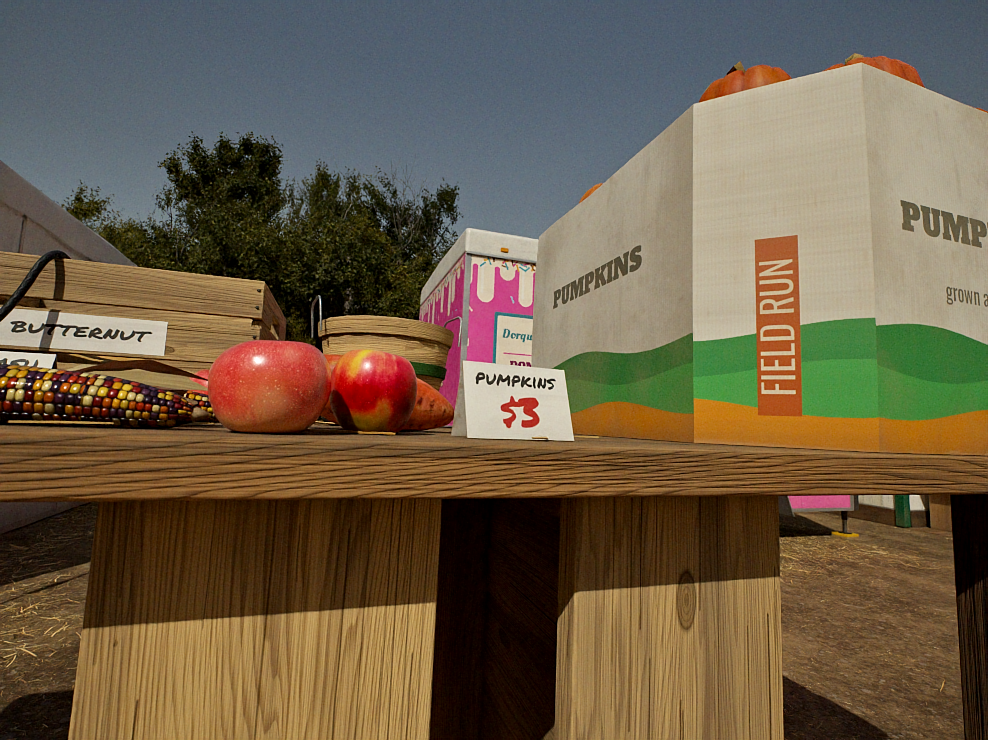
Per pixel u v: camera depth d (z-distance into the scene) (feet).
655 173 2.358
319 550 1.312
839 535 14.565
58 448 0.895
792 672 6.175
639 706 1.566
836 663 6.471
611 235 2.689
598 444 1.383
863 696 5.673
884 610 8.547
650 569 1.624
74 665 5.622
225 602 1.233
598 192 2.908
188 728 1.185
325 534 1.321
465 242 11.204
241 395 1.071
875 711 5.372
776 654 1.754
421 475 1.097
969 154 2.029
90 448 0.910
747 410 1.900
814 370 1.813
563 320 3.166
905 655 6.798
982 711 2.276
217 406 1.100
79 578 8.447
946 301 1.877
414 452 1.097
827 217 1.850
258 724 1.231
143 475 0.932
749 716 1.694
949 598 9.351
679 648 1.632
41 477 0.883
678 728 1.603
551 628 2.445
